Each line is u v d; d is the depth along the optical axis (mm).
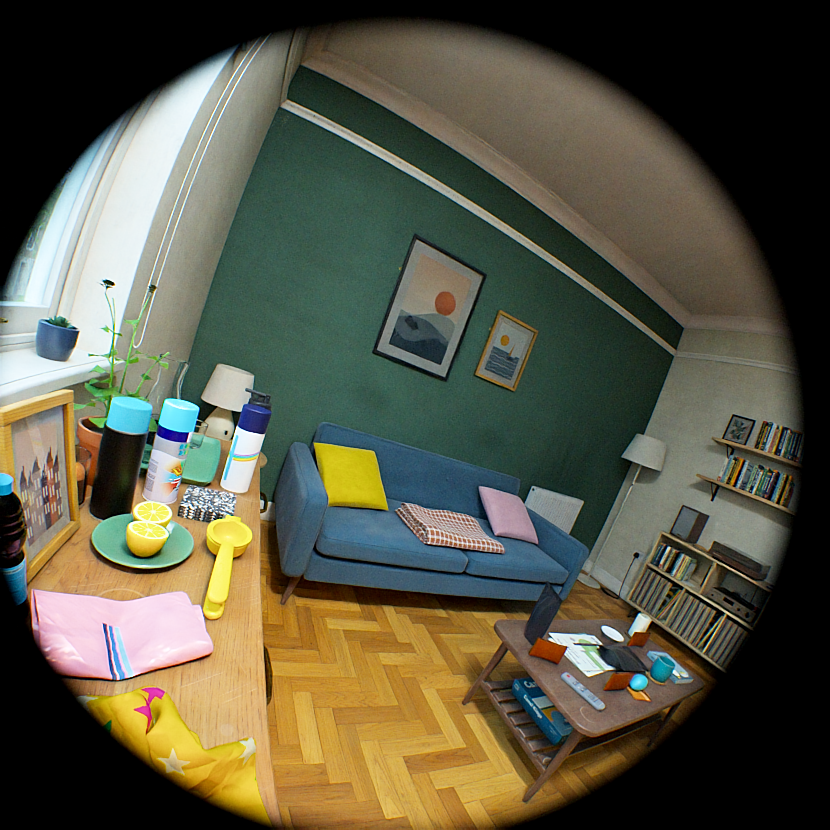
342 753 1047
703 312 3067
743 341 2797
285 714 1118
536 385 2885
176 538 559
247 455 803
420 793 978
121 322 852
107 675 297
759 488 2315
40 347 618
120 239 800
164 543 498
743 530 2479
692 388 3169
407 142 2094
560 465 3202
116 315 841
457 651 1769
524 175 2313
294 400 2275
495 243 2461
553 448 3121
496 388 2763
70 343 654
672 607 2578
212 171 1152
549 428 3047
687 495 2981
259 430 802
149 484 642
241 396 1822
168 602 412
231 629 440
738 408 2746
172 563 492
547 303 2728
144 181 782
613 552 3470
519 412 2895
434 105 1967
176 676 344
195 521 648
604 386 3153
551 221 2564
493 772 1123
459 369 2614
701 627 2284
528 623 1373
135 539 464
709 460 2881
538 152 2055
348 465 2032
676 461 3151
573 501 3245
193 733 288
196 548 573
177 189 899
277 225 1988
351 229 2128
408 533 1915
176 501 687
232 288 1996
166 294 1170
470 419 2754
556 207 2499
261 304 2070
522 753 1240
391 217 2187
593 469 3372
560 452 3162
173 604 412
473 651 1809
